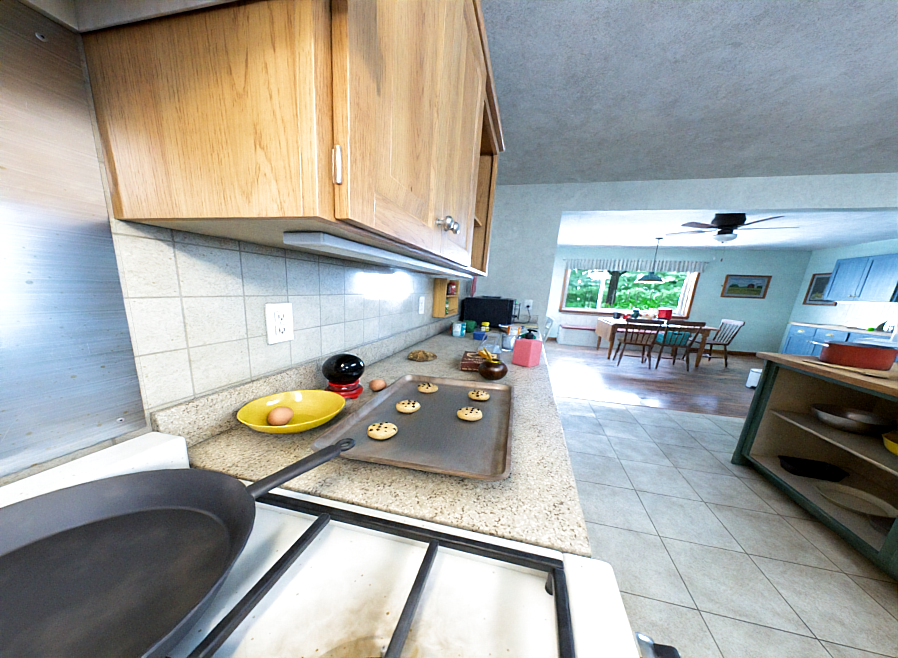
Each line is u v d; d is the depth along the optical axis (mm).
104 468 353
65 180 340
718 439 2151
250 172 327
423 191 541
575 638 246
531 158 2034
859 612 979
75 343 364
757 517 1390
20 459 334
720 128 1579
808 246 4697
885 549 1077
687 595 1010
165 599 238
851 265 4092
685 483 1621
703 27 998
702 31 1013
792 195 2150
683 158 1936
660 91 1316
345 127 319
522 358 1144
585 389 3147
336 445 384
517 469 480
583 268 5869
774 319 5376
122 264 399
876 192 2045
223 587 285
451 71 598
